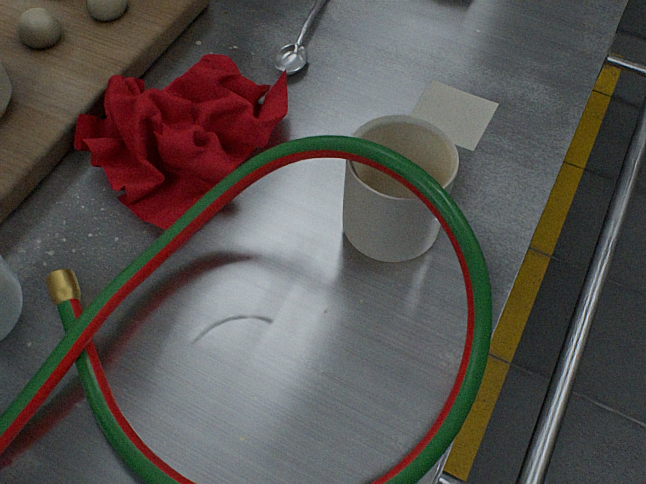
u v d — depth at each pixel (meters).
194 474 0.425
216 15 0.689
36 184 0.551
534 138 0.598
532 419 1.266
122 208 0.545
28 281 0.504
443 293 0.505
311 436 0.440
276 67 0.627
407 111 0.614
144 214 0.538
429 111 0.615
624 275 1.455
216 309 0.493
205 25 0.680
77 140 0.556
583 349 0.499
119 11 0.637
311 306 0.496
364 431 0.443
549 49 0.669
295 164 0.575
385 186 0.539
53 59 0.608
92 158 0.547
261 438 0.439
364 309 0.495
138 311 0.491
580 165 1.635
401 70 0.646
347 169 0.456
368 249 0.497
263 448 0.435
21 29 0.602
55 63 0.605
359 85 0.633
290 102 0.618
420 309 0.496
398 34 0.677
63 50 0.616
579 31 0.686
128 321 0.486
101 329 0.482
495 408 1.277
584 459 1.224
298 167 0.573
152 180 0.550
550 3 0.712
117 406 0.437
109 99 0.545
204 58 0.582
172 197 0.550
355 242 0.504
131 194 0.521
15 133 0.555
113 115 0.546
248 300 0.498
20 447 0.432
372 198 0.445
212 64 0.570
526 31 0.684
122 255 0.519
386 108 0.616
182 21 0.661
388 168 0.429
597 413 1.275
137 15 0.647
